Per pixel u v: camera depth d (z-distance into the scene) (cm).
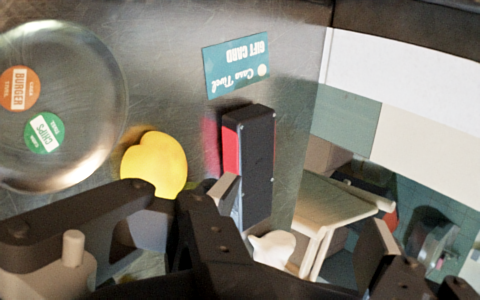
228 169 40.1
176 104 34.5
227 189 13.3
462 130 33.8
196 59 34.0
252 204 42.3
